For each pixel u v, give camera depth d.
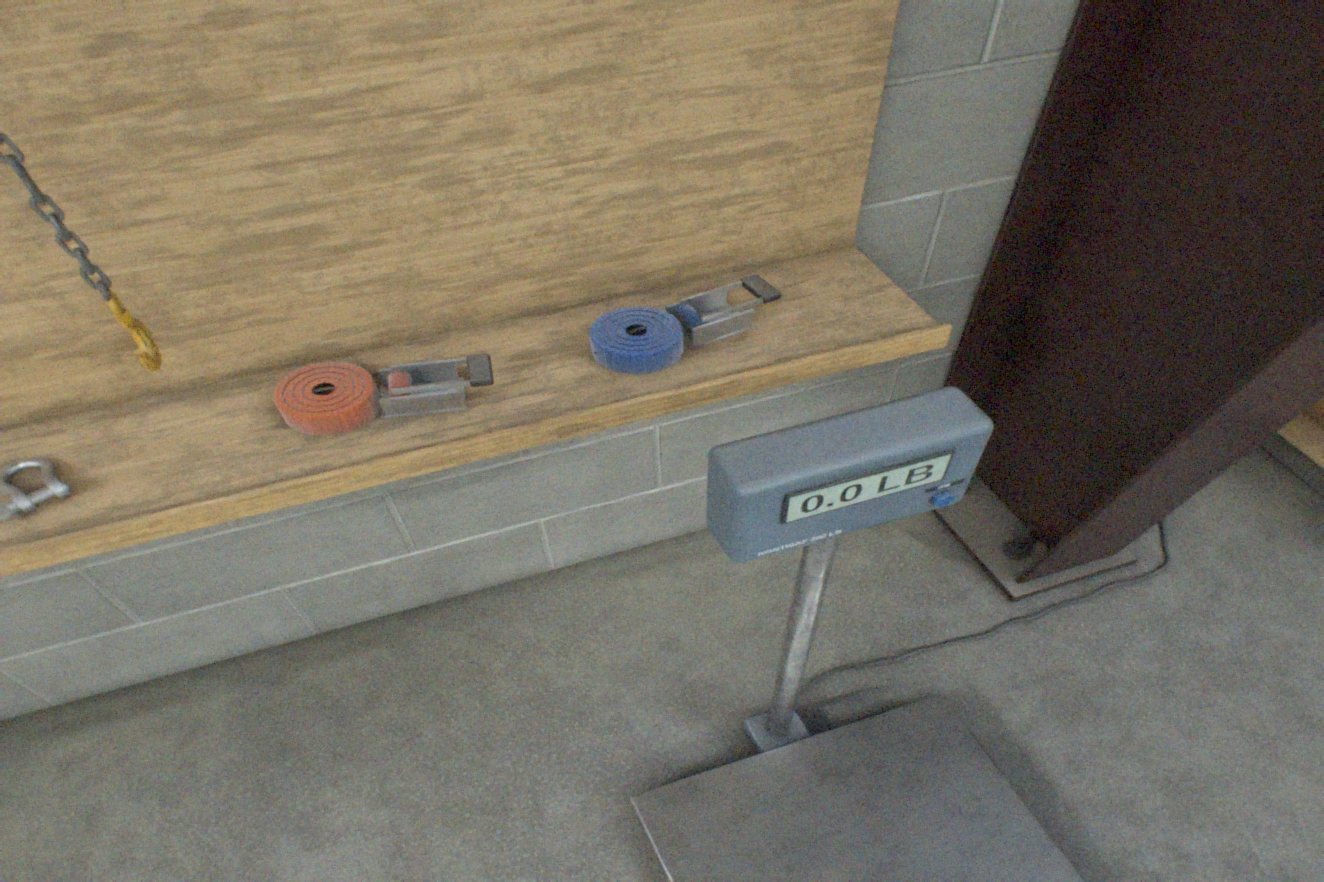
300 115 0.935
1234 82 1.129
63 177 0.908
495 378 1.170
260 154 0.954
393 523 1.558
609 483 1.669
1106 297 1.452
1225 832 1.504
